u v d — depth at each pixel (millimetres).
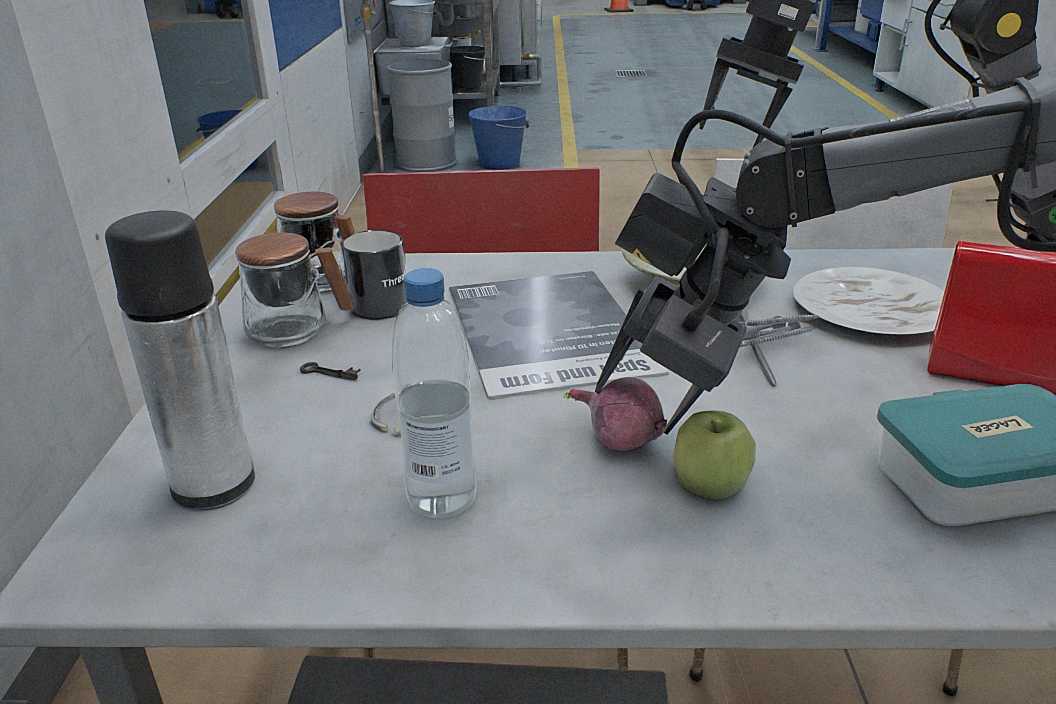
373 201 1473
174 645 664
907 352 1005
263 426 893
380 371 989
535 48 5938
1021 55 987
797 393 930
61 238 1518
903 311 1090
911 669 1504
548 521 752
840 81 5776
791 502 769
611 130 4768
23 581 699
